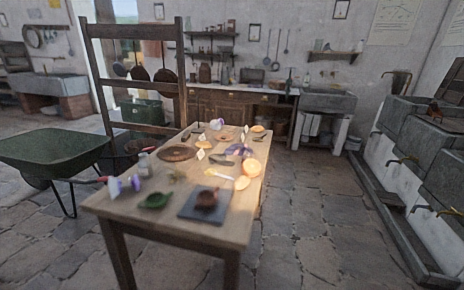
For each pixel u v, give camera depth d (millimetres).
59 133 2116
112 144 2154
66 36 4013
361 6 2749
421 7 2610
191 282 1338
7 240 1574
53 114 4400
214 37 3358
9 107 4825
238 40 3288
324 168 2754
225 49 2931
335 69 3121
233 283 859
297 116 3012
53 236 1626
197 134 1605
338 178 2544
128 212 818
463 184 1343
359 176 2543
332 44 3001
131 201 877
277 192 2242
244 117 3160
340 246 1635
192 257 1500
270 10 3018
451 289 1324
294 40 3098
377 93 3114
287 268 1452
